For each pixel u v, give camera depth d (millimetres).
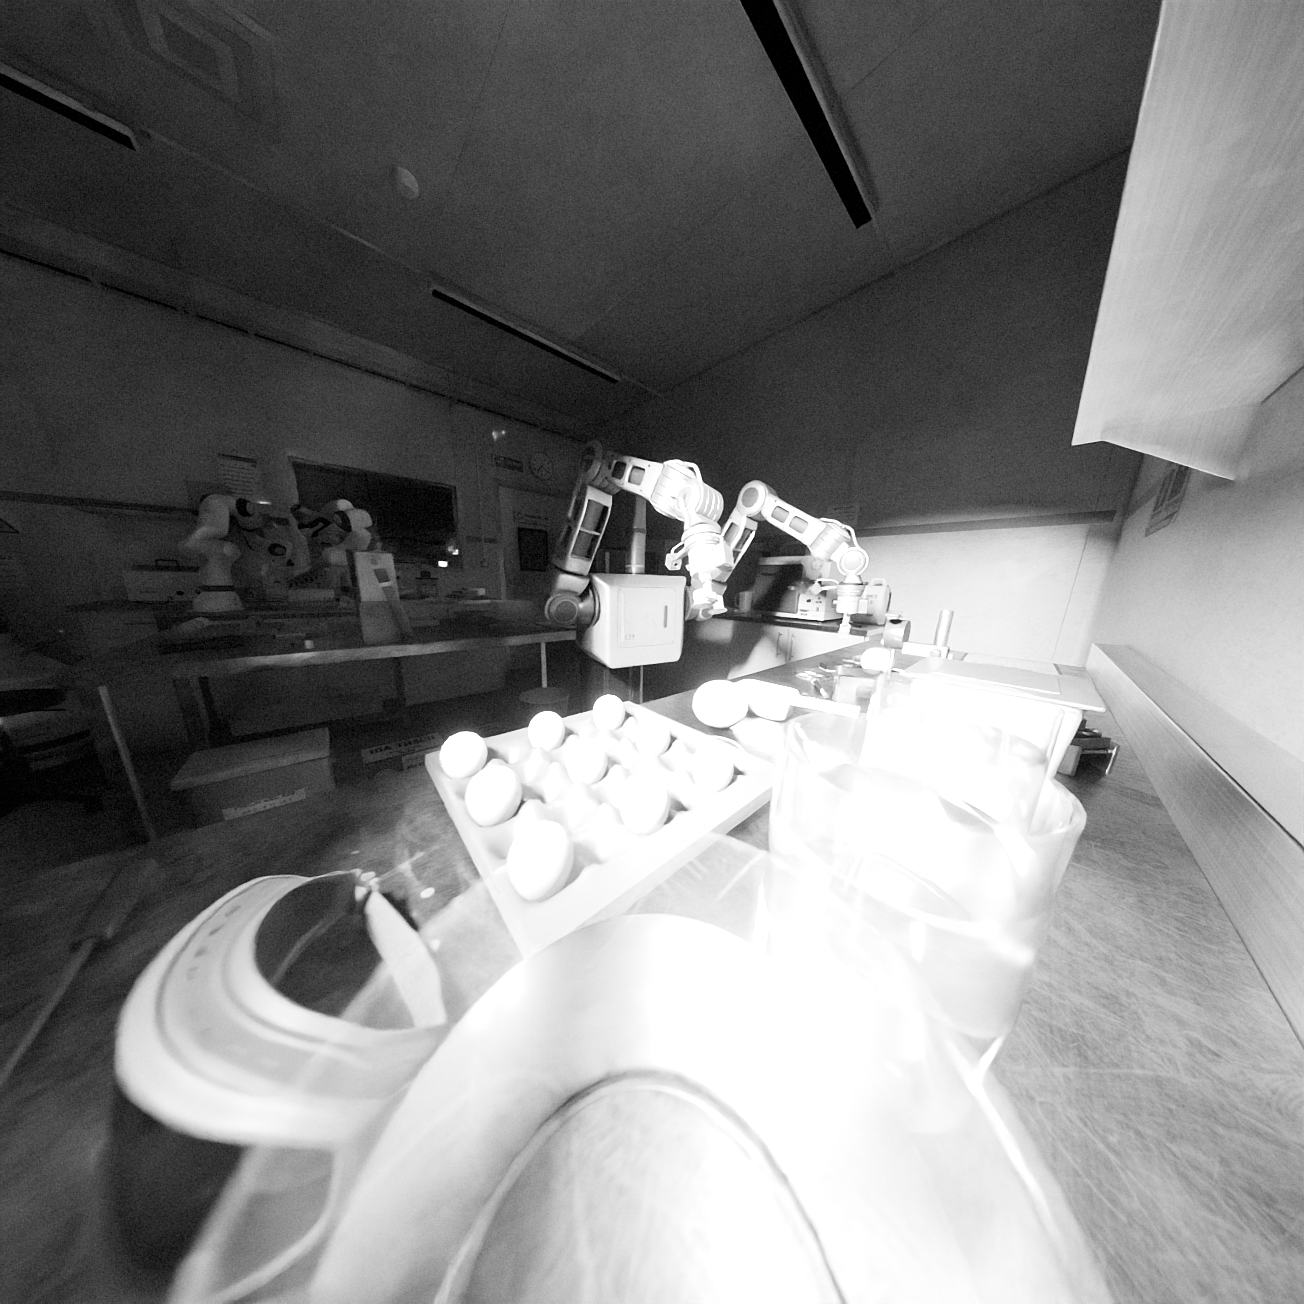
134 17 1220
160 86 1411
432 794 375
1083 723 466
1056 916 257
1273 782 296
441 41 1268
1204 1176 144
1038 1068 175
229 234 2030
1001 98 1369
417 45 1279
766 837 327
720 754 358
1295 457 482
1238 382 564
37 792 1606
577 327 2697
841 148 1461
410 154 1614
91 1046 172
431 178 1709
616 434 4199
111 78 1392
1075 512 1741
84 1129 147
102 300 2120
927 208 1774
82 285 2071
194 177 1738
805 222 1862
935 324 2026
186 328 2330
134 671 914
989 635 2028
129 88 1419
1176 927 251
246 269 2265
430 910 246
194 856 286
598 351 2975
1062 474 1756
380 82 1379
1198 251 352
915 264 2055
